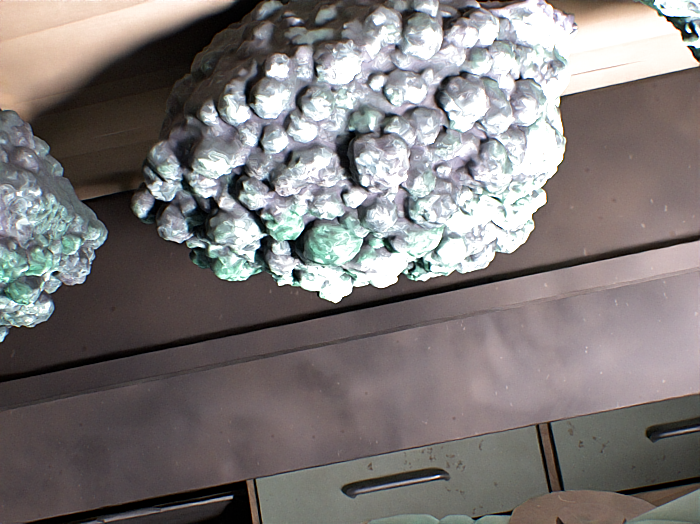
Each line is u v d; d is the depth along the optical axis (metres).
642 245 0.404
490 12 0.311
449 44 0.305
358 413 0.684
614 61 0.410
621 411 1.813
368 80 0.302
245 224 0.318
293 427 0.687
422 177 0.306
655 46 0.405
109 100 0.375
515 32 0.327
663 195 0.409
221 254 0.339
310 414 0.687
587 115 0.424
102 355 0.423
